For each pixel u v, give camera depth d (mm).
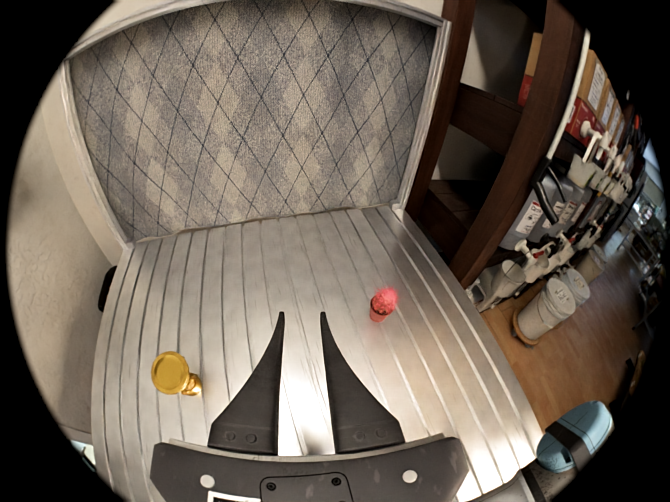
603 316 1394
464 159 1082
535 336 1155
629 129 411
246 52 384
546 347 1230
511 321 1416
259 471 55
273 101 491
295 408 366
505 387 394
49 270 398
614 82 364
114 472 146
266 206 719
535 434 287
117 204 499
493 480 232
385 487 52
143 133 415
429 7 494
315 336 481
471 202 985
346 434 81
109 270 827
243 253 644
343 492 51
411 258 675
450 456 62
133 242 585
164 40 277
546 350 1211
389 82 529
